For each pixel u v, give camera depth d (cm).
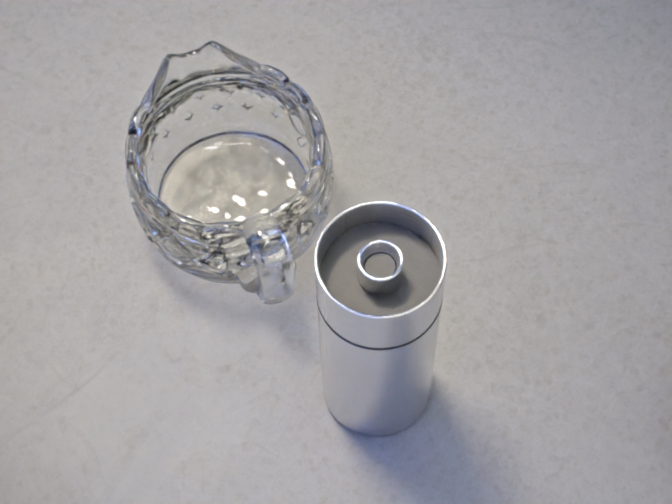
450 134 61.9
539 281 58.2
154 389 56.0
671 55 63.8
